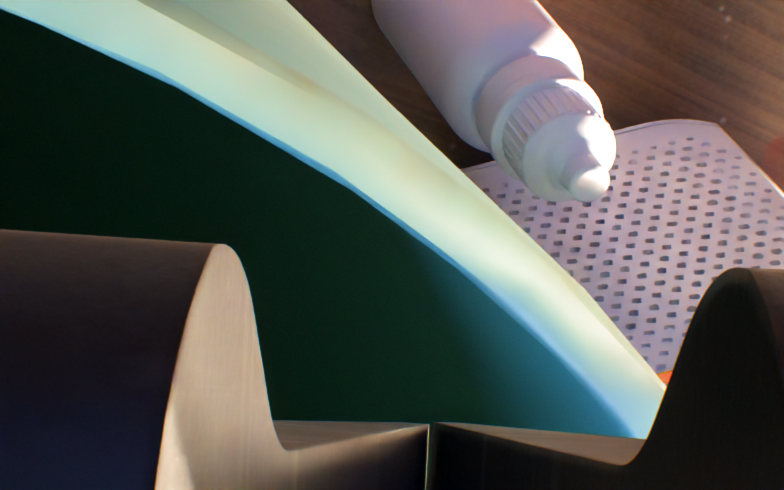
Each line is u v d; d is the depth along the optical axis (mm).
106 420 58
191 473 62
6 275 62
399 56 435
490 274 164
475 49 386
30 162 387
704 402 68
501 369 245
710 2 451
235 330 68
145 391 59
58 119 376
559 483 91
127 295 61
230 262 66
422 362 282
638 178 432
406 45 407
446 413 280
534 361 221
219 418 66
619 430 185
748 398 63
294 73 152
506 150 378
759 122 469
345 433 105
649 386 173
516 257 164
